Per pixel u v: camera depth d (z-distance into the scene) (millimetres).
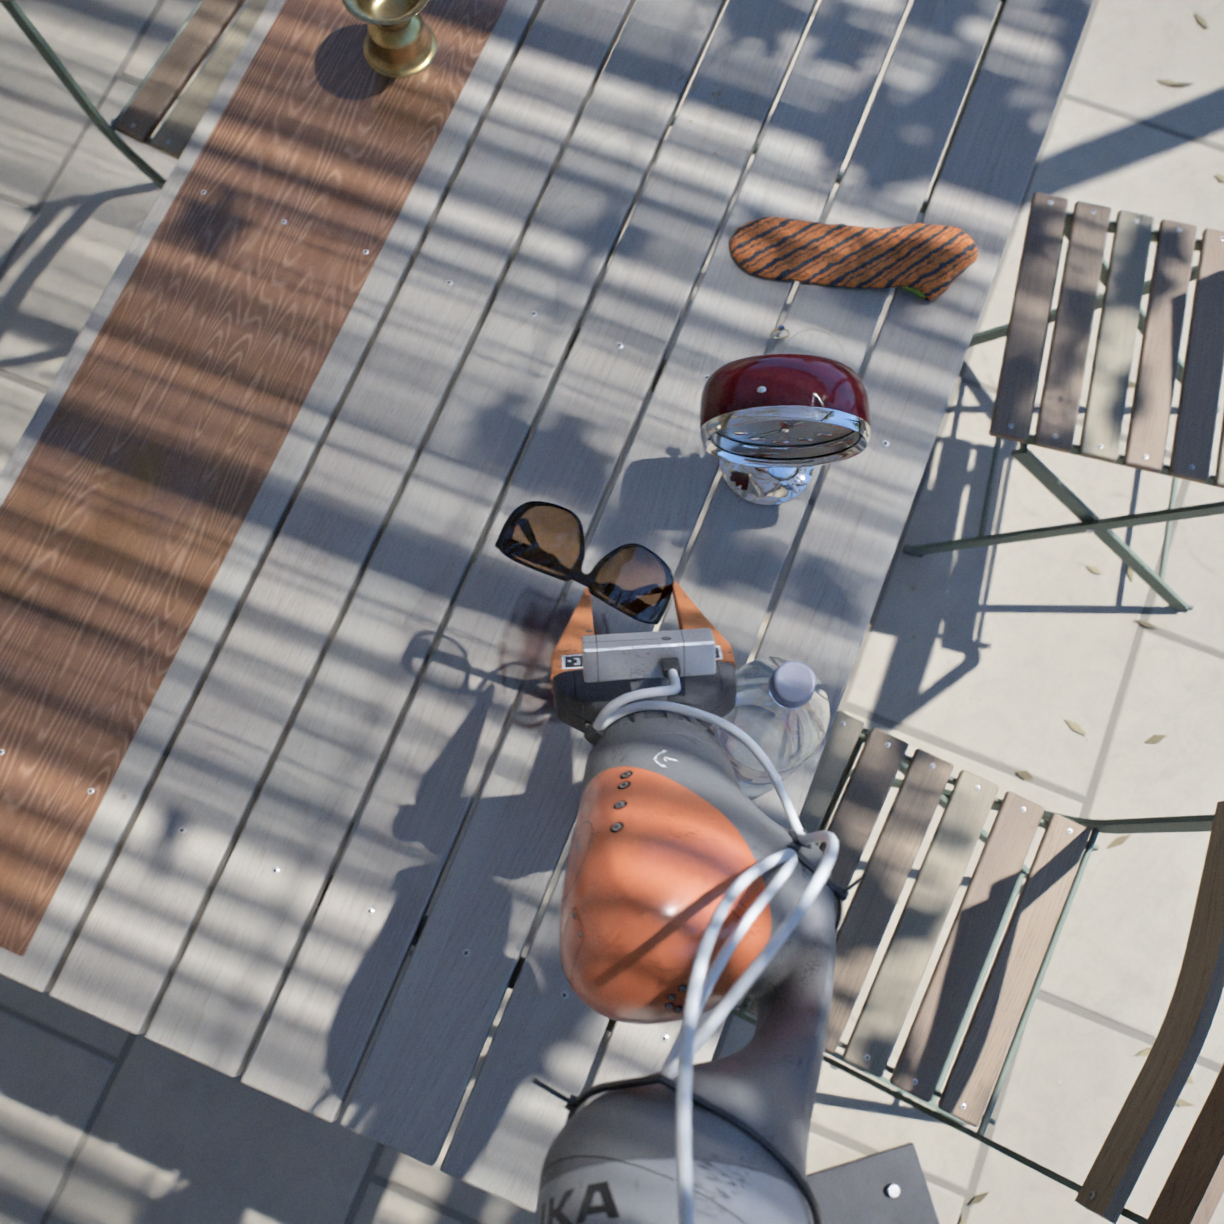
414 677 1167
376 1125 1064
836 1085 1766
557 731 1152
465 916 1109
